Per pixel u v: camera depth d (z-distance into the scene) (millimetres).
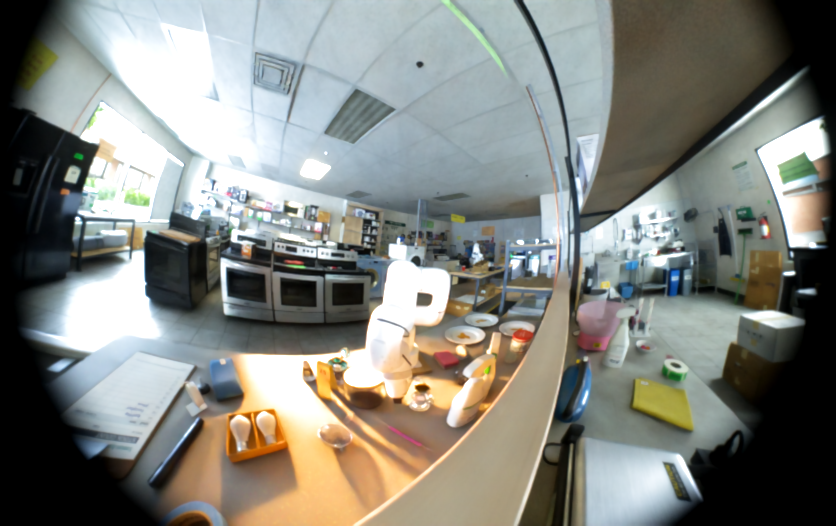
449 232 10972
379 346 271
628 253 1801
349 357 501
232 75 881
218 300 1178
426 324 537
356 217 6956
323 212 5757
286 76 1285
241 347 721
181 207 2052
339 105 1771
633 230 1879
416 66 1257
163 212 1299
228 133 1916
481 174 3453
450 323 970
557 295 404
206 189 2790
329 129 2269
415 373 442
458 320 1015
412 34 931
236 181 3890
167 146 1157
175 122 986
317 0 530
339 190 5549
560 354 128
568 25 470
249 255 1629
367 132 2364
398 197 5851
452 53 1078
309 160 3304
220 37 418
